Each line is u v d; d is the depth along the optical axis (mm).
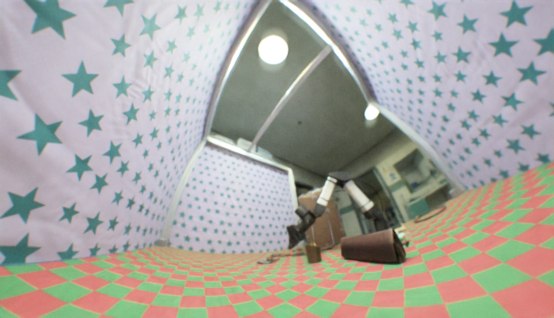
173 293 58
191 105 359
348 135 2218
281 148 2456
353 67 452
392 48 146
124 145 102
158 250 211
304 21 677
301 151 2576
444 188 710
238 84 1318
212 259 312
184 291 73
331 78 1280
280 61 1089
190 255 293
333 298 74
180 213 468
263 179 1037
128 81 62
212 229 536
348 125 1994
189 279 114
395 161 1893
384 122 1866
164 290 55
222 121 1779
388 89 346
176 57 134
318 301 76
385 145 2214
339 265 189
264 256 466
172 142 324
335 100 1574
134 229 140
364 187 5410
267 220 803
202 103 470
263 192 947
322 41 866
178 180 512
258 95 1492
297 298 92
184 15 66
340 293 81
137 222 158
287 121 1909
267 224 781
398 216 1497
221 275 174
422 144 297
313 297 88
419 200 1003
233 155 980
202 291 89
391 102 403
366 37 192
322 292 96
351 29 207
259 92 1455
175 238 375
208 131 778
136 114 111
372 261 139
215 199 661
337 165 3186
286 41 896
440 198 783
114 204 84
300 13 253
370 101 618
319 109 1725
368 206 413
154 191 258
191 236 438
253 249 600
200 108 478
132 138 120
